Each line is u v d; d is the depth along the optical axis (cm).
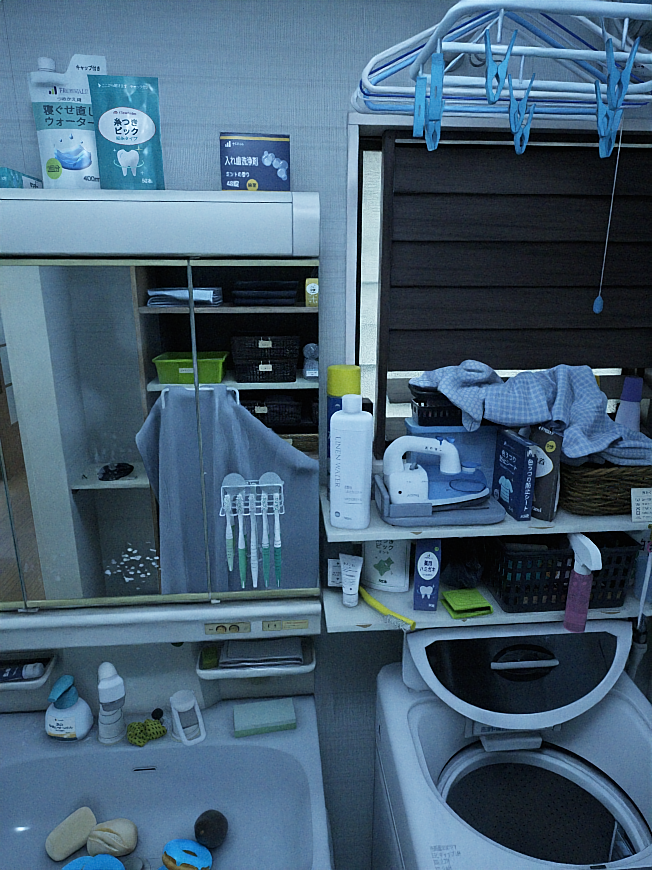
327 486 113.1
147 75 98.7
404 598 112.9
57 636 108.0
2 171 88.1
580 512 106.0
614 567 106.6
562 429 105.1
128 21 96.2
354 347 114.8
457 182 111.2
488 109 80.7
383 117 103.4
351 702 139.8
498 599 110.2
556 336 122.7
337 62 100.6
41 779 118.4
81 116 90.2
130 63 98.0
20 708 129.4
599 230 116.6
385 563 113.9
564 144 112.1
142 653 125.1
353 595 109.3
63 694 119.6
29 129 99.4
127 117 87.3
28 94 97.9
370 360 125.9
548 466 102.0
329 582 114.9
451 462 103.4
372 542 114.1
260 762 121.4
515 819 130.8
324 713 140.0
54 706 120.1
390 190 110.0
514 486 104.4
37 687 117.2
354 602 109.9
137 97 87.3
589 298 120.9
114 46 97.1
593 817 119.6
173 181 103.7
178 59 98.4
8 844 113.5
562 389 106.7
